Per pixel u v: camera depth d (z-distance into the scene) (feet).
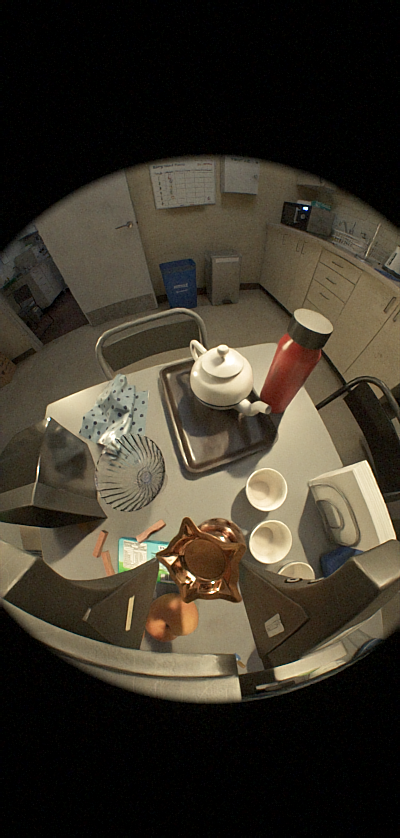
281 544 0.824
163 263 4.495
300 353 0.717
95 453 1.154
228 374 0.933
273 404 1.131
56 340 5.759
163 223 3.387
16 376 5.111
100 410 1.291
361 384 1.422
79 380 4.611
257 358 1.463
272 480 0.994
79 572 0.808
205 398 1.038
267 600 0.184
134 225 2.979
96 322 5.681
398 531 2.602
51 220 1.873
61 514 0.946
